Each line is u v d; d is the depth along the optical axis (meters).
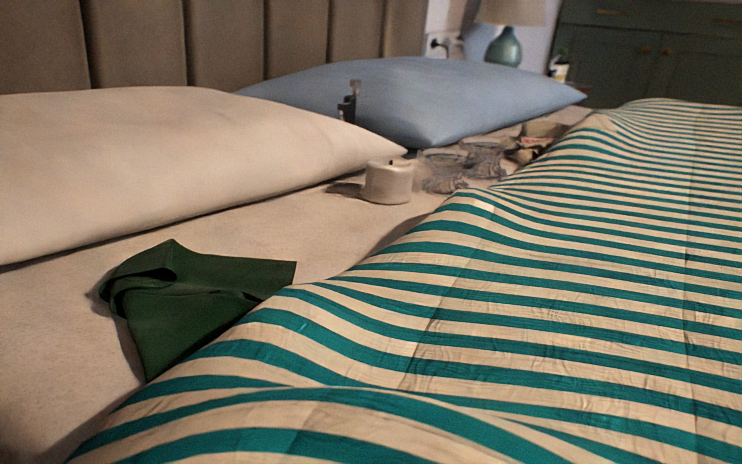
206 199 0.891
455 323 0.607
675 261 0.764
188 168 0.874
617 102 2.893
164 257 0.740
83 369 0.588
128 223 0.814
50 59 1.241
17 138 0.832
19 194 0.747
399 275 0.694
